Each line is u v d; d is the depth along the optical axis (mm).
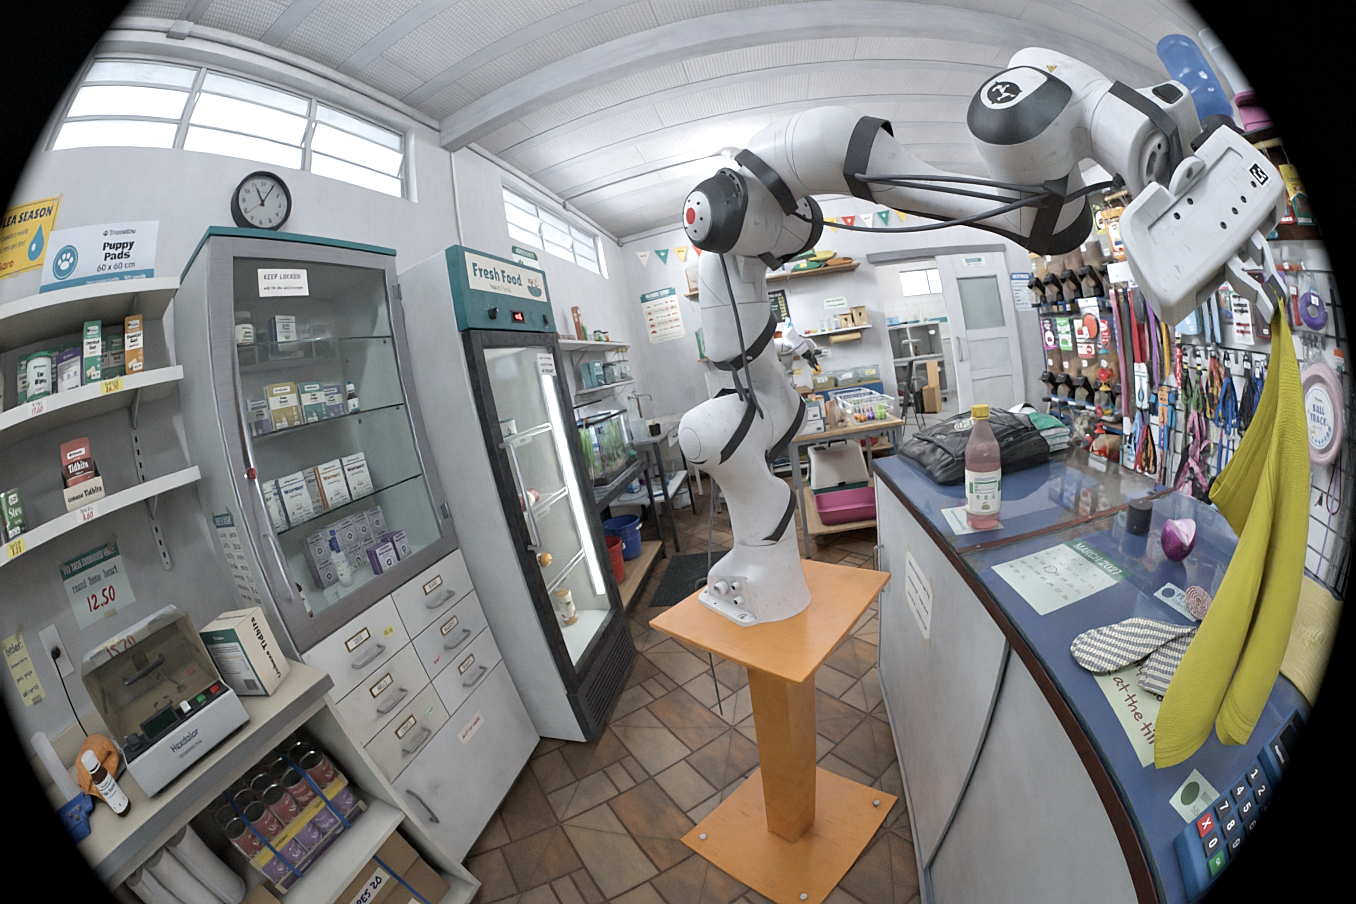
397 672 906
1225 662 72
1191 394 793
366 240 1325
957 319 3980
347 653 778
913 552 881
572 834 1026
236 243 559
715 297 617
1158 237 116
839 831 851
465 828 908
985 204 305
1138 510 399
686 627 754
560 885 825
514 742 1264
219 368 555
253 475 616
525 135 2138
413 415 1142
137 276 372
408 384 1132
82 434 320
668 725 1500
